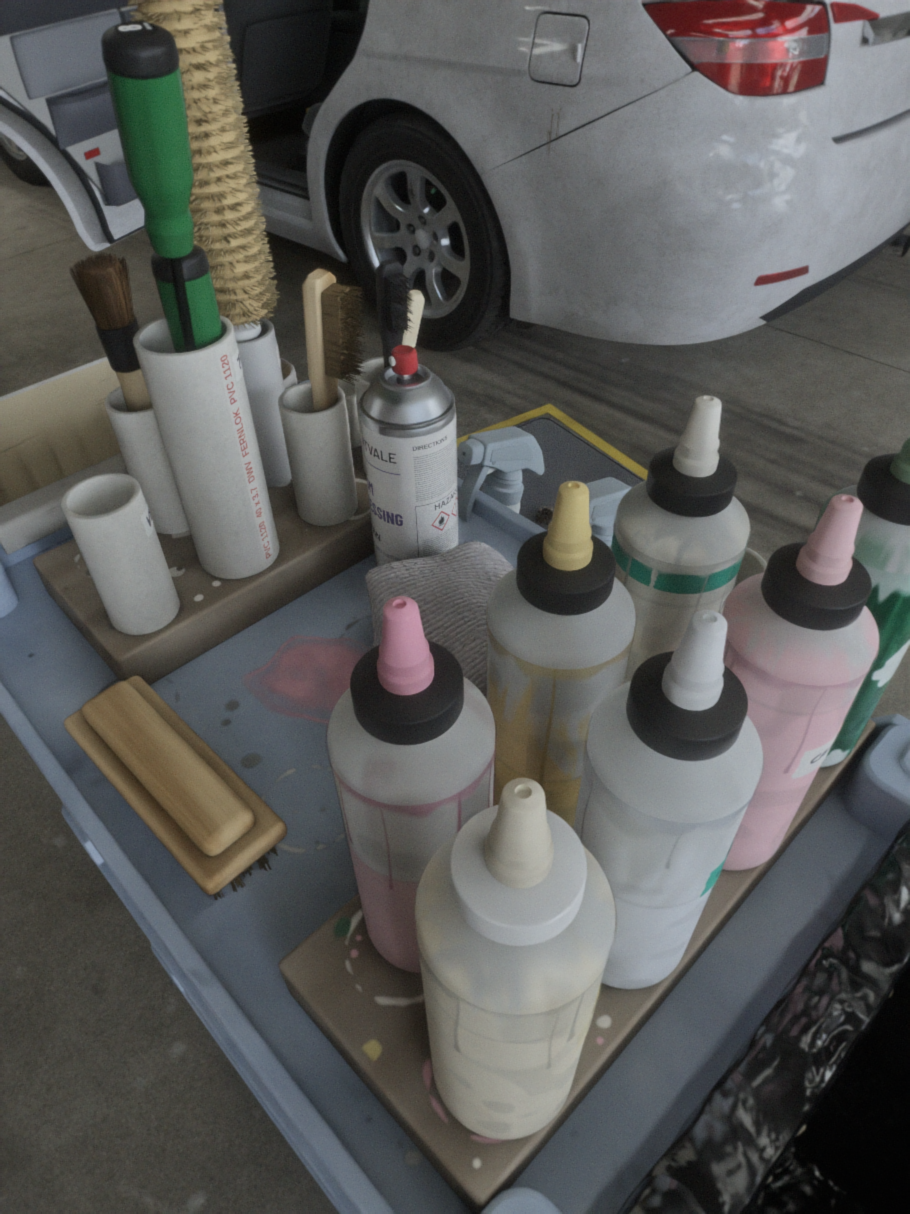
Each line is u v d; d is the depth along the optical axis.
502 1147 0.344
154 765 0.472
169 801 0.456
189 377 0.490
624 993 0.388
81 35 2.259
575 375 2.535
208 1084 1.138
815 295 2.278
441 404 0.534
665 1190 0.323
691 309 2.056
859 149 1.933
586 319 2.206
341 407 0.589
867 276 3.041
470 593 0.525
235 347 0.508
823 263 2.107
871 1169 0.734
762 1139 0.336
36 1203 1.036
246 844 0.451
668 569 0.379
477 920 0.230
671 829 0.285
